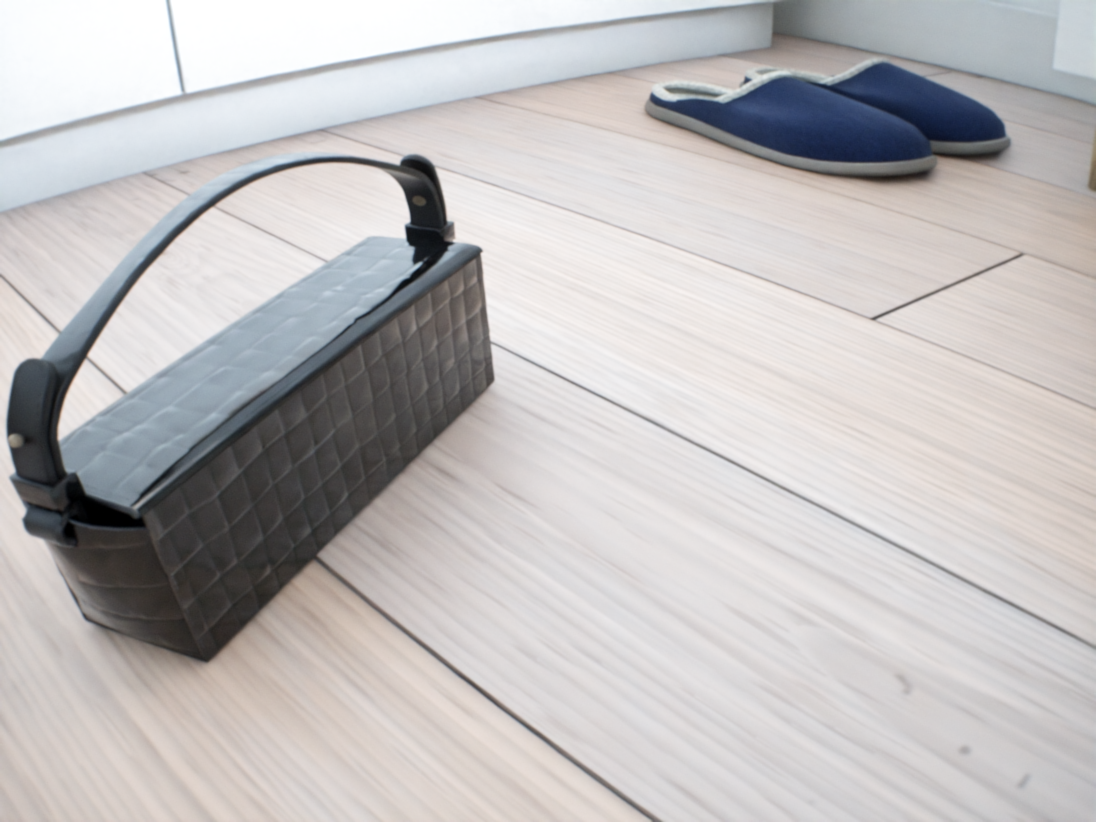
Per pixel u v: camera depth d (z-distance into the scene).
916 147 0.826
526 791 0.337
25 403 0.311
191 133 0.925
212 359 0.413
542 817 0.327
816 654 0.390
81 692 0.374
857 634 0.398
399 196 0.823
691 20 1.215
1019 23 1.129
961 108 0.888
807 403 0.545
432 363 0.493
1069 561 0.429
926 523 0.456
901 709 0.363
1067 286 0.668
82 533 0.334
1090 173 0.835
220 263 0.720
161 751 0.350
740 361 0.584
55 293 0.689
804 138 0.850
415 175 0.474
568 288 0.668
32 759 0.343
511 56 1.093
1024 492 0.474
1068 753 0.337
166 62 0.816
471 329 0.521
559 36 1.115
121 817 0.322
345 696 0.376
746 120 0.889
